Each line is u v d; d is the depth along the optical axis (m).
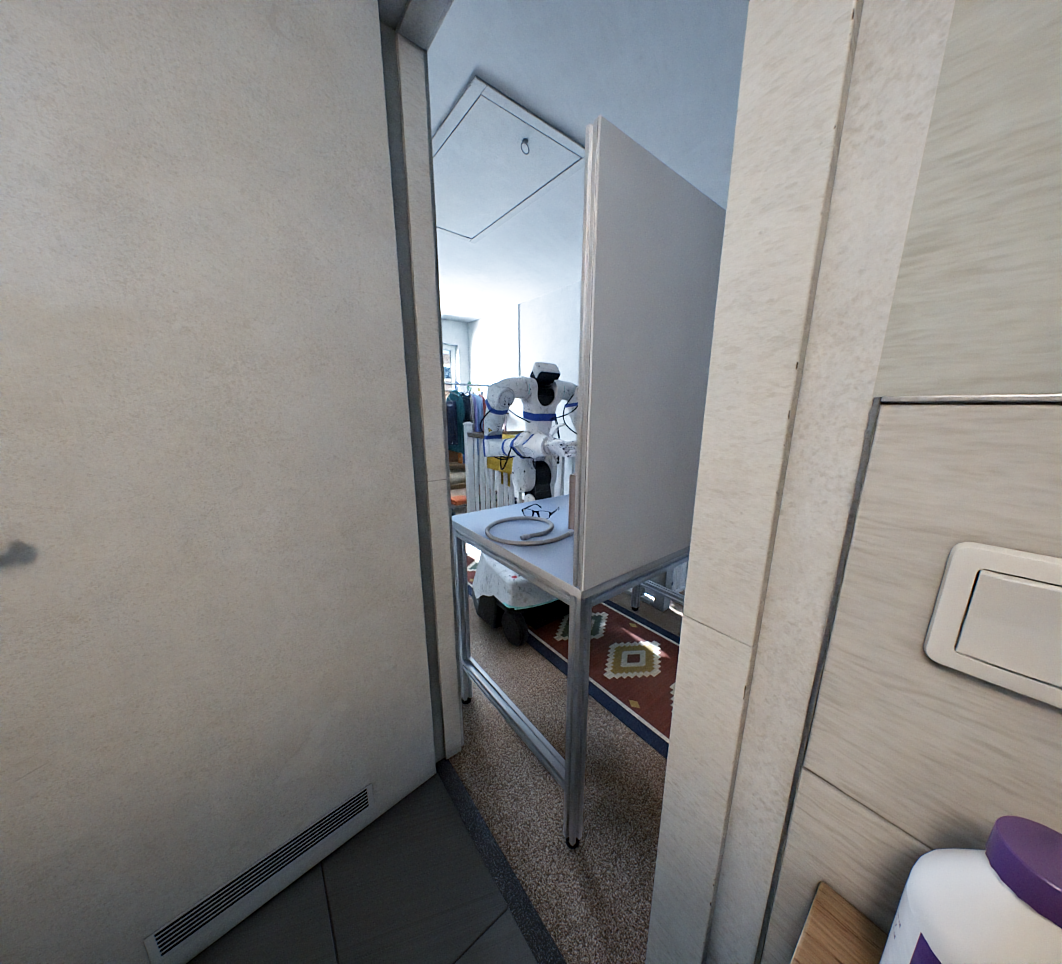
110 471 0.590
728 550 0.321
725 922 0.397
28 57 0.481
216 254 0.635
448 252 2.975
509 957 0.803
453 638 1.179
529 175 1.974
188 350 0.630
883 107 0.224
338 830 0.977
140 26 0.539
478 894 0.906
